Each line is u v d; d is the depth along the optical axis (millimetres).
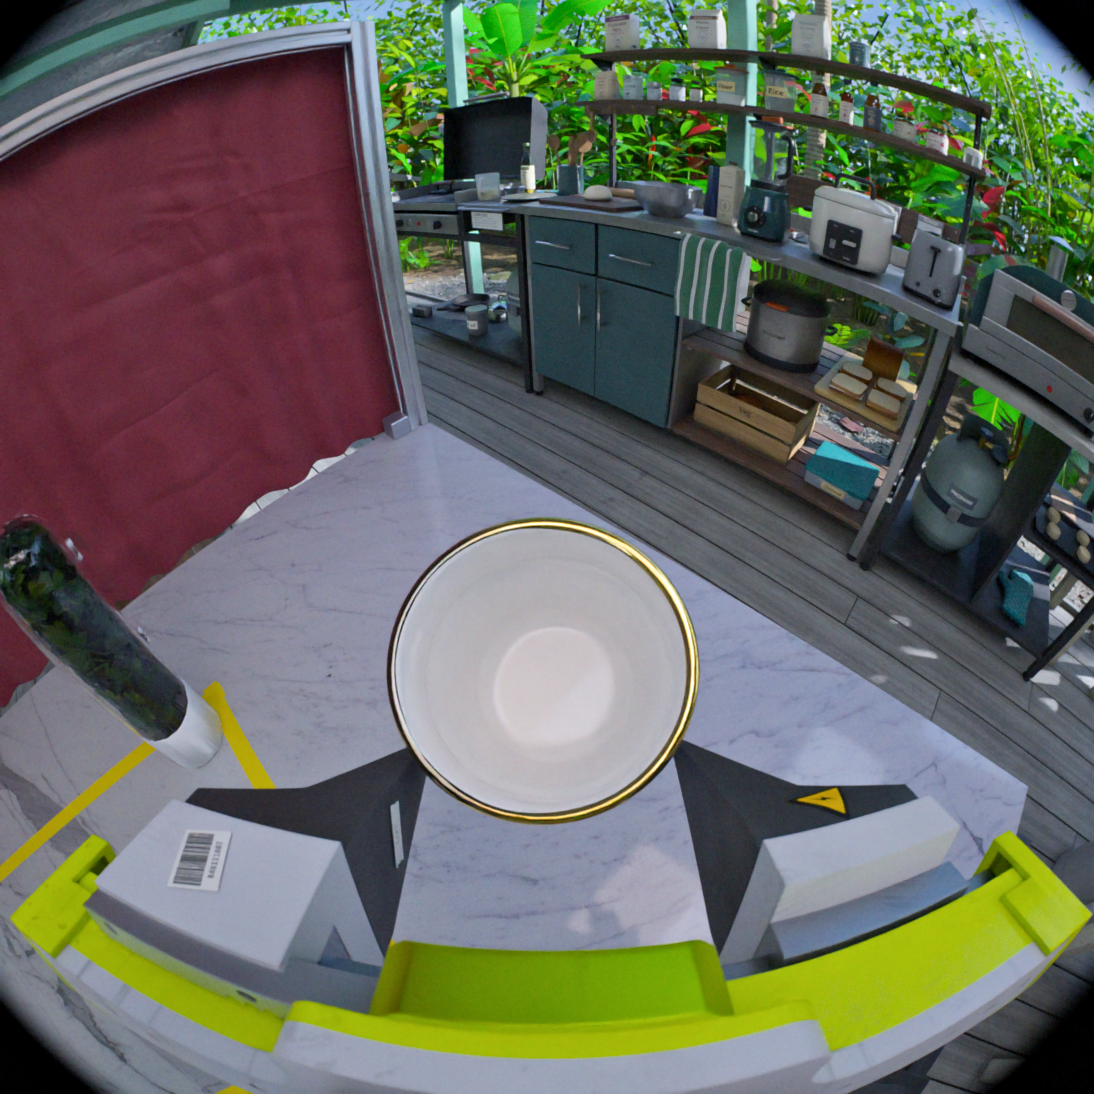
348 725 383
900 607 1347
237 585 496
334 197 457
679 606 109
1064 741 863
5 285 214
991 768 292
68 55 469
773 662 410
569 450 1973
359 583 495
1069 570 835
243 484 574
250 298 455
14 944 136
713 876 83
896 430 1175
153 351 392
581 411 2180
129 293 338
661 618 126
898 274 1143
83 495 389
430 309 2753
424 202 2078
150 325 376
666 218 1402
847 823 63
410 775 108
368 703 399
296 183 417
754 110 1106
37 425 310
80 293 292
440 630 144
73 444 357
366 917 69
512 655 185
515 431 2086
